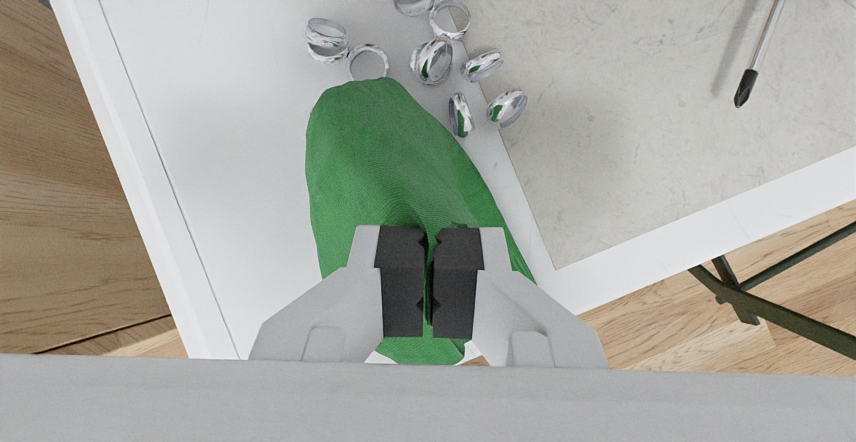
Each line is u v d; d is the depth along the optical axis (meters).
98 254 0.499
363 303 0.094
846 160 0.257
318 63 0.244
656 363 0.924
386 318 0.103
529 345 0.077
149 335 0.534
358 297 0.092
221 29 0.254
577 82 0.254
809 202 0.256
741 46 0.256
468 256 0.099
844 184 0.256
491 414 0.058
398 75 0.254
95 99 0.267
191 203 0.251
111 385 0.061
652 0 0.256
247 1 0.254
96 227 0.514
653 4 0.256
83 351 0.429
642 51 0.255
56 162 0.491
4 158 0.424
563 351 0.076
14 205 0.414
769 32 0.233
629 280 0.253
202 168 0.251
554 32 0.255
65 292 0.432
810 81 0.256
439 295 0.099
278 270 0.250
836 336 0.382
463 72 0.239
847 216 0.938
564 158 0.253
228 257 0.250
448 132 0.236
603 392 0.061
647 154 0.254
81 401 0.059
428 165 0.140
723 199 0.253
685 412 0.058
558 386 0.062
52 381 0.062
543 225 0.252
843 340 0.377
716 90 0.255
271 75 0.253
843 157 0.257
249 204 0.251
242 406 0.059
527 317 0.084
